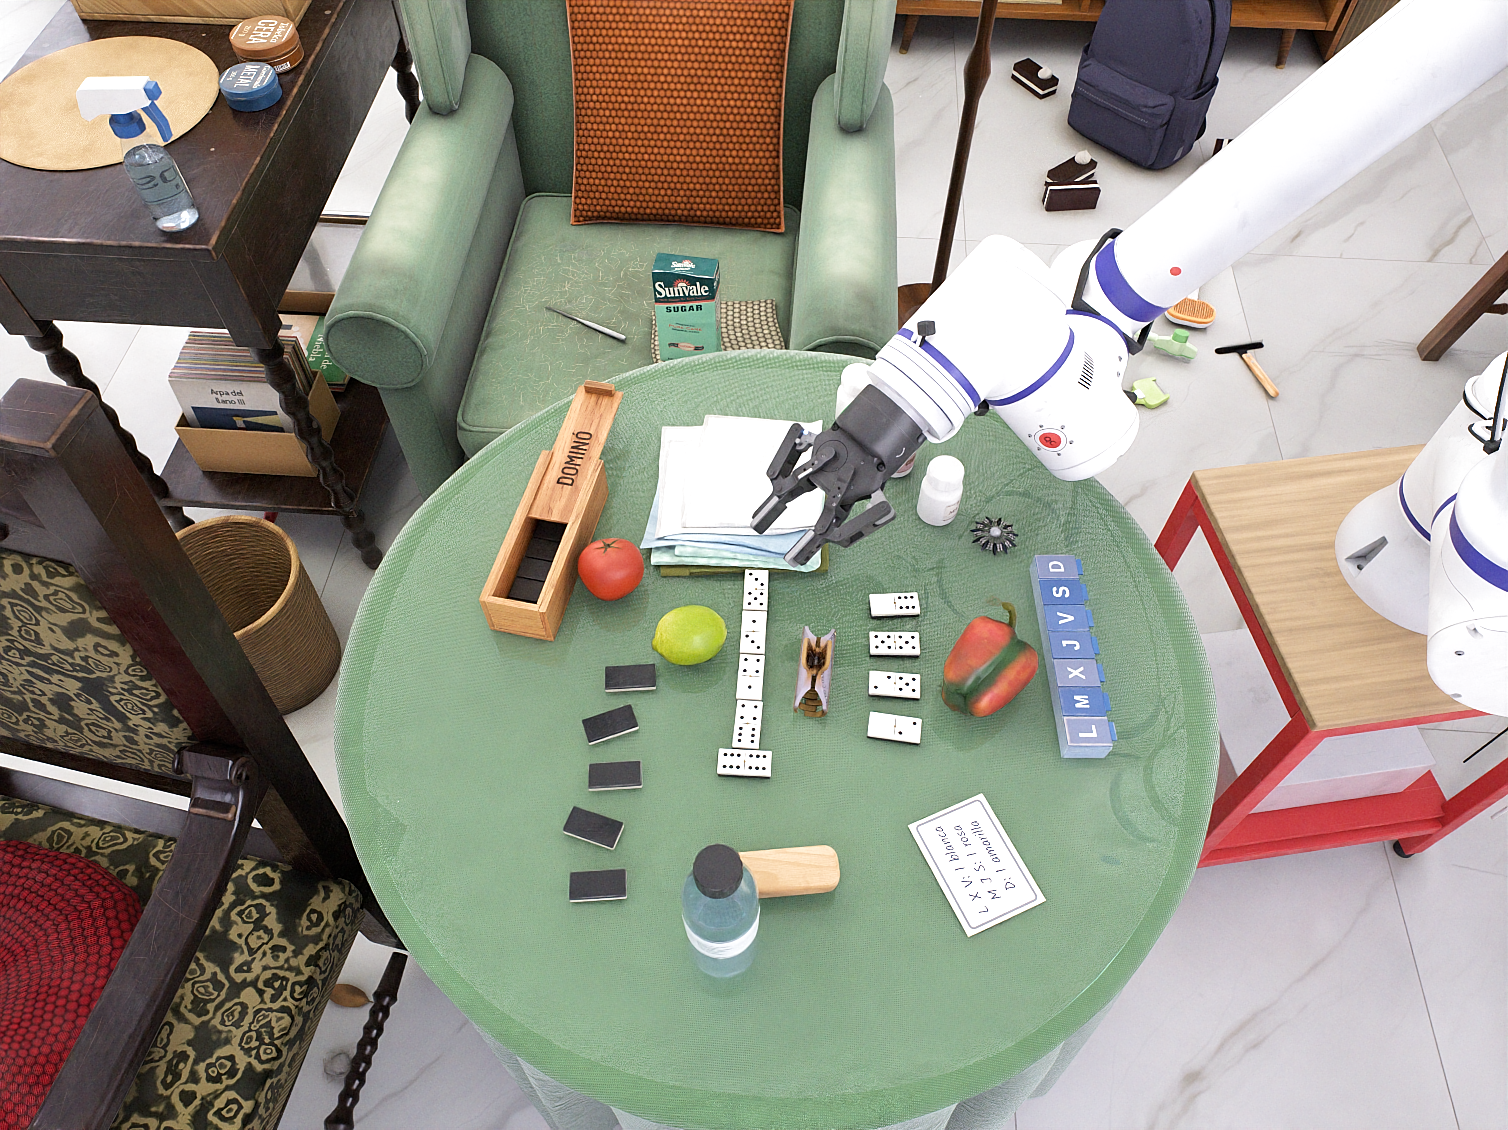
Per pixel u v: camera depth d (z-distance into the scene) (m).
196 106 1.489
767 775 0.962
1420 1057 1.512
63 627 0.860
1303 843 1.548
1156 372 2.258
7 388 2.239
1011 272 0.933
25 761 1.768
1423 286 2.405
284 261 1.528
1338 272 2.431
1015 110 2.783
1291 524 1.306
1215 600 1.939
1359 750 1.502
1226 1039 1.525
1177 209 0.952
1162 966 1.582
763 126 1.734
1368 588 1.230
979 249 0.961
